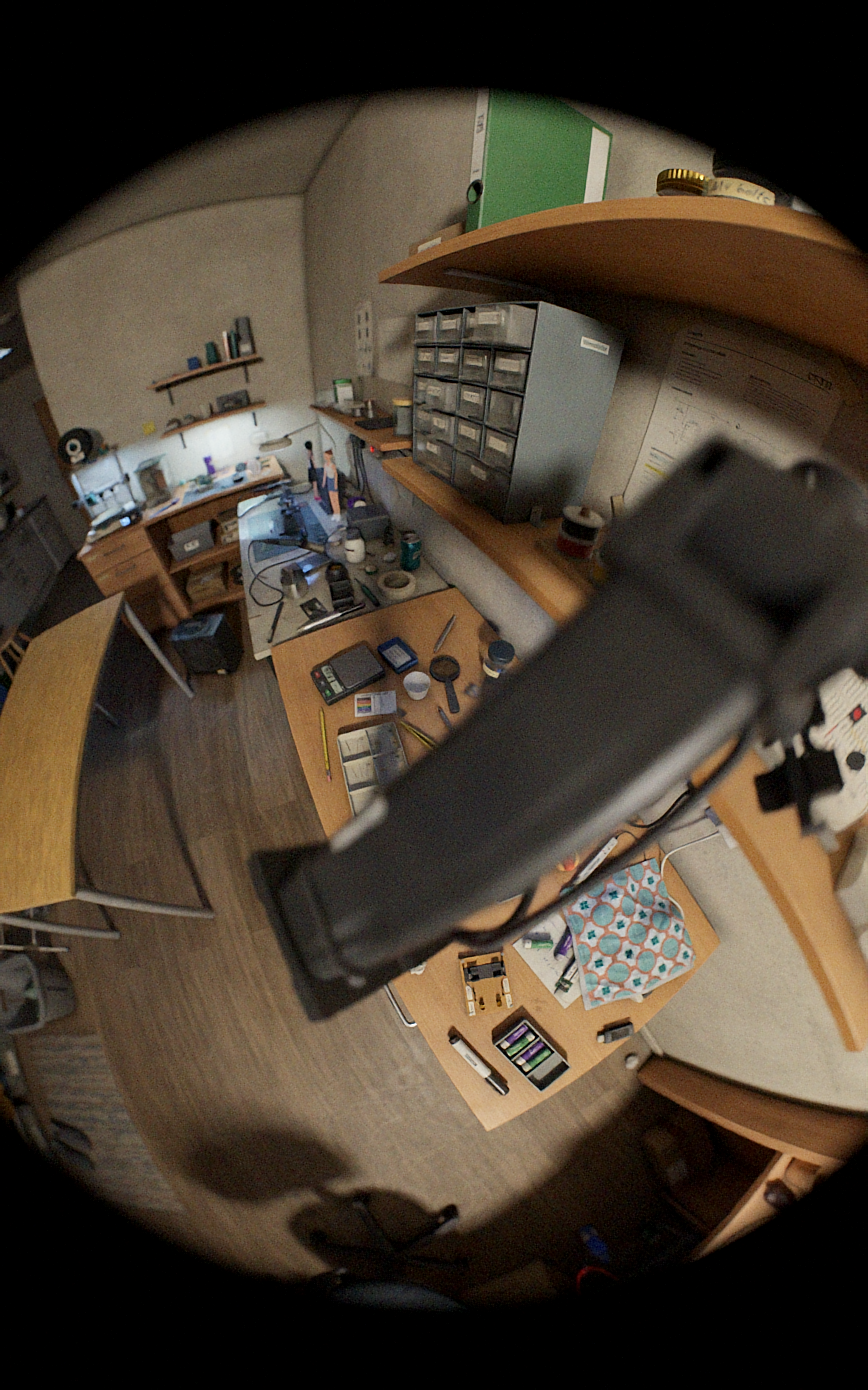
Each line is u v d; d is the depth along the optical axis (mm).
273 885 135
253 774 1380
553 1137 589
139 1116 399
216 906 1039
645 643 71
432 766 98
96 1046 528
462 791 91
